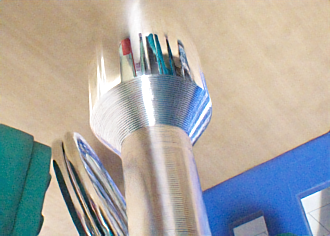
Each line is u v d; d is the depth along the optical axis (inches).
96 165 4.69
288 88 6.46
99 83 4.91
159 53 4.84
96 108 4.84
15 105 6.32
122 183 7.51
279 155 7.25
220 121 6.78
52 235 8.28
